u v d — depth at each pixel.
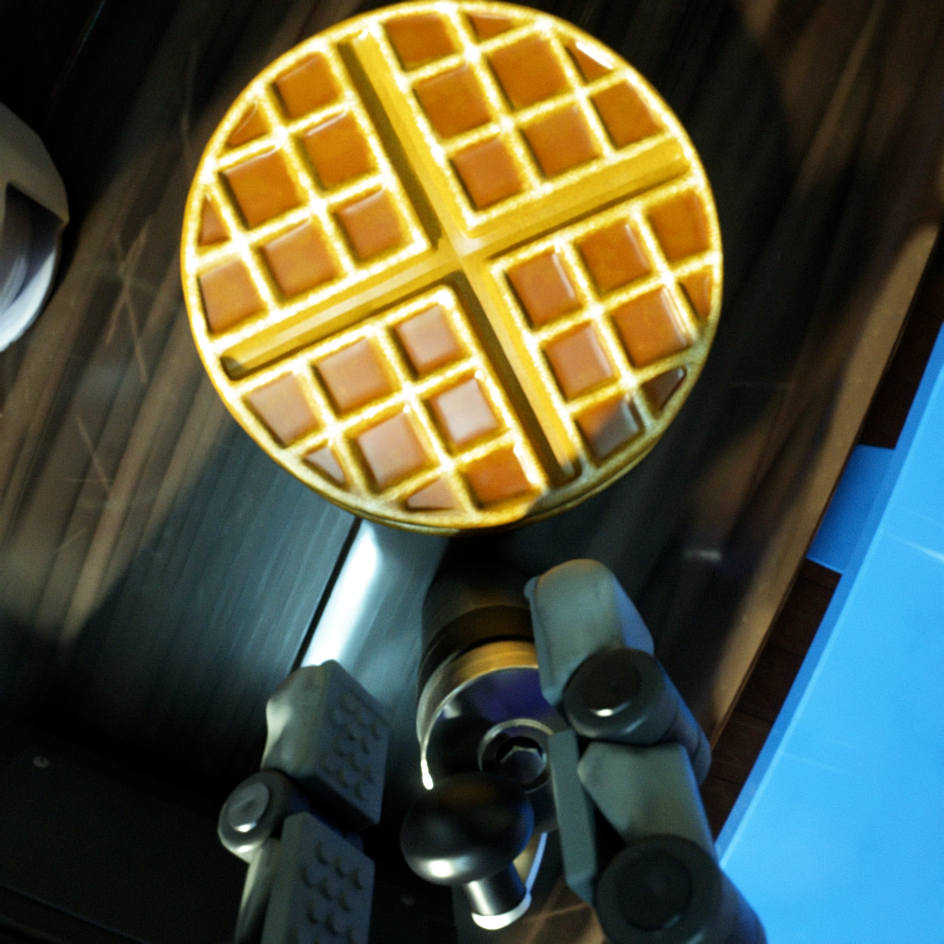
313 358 0.243
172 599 0.284
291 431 0.246
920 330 1.271
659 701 0.087
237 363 0.244
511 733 0.180
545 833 0.191
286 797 0.103
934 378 0.269
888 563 0.270
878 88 0.292
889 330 0.302
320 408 0.244
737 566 0.304
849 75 0.291
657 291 0.253
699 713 0.309
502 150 0.244
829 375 0.301
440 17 0.239
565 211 0.251
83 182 0.267
